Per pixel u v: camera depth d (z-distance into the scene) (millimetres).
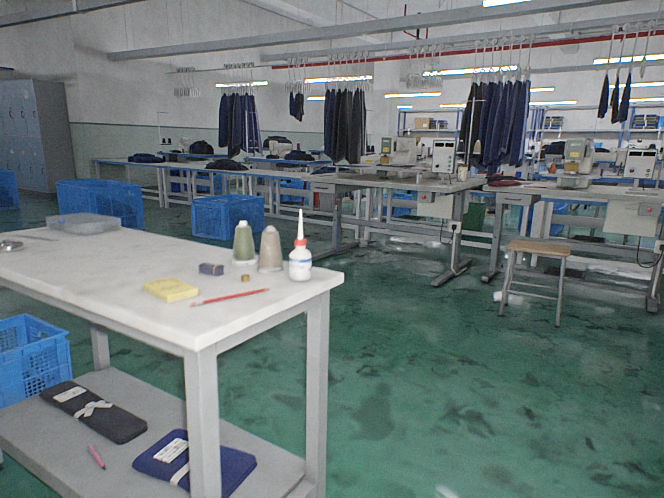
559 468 1575
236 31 9667
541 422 1823
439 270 3873
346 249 4476
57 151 7480
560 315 2933
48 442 1347
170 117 8635
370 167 3717
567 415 1875
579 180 3246
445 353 2375
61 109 7441
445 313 2920
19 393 1783
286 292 969
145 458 1254
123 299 910
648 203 2878
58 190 5156
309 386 1167
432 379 2117
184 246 1345
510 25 10039
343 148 6290
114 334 2518
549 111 12898
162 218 5940
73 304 996
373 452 1621
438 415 1845
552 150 7423
